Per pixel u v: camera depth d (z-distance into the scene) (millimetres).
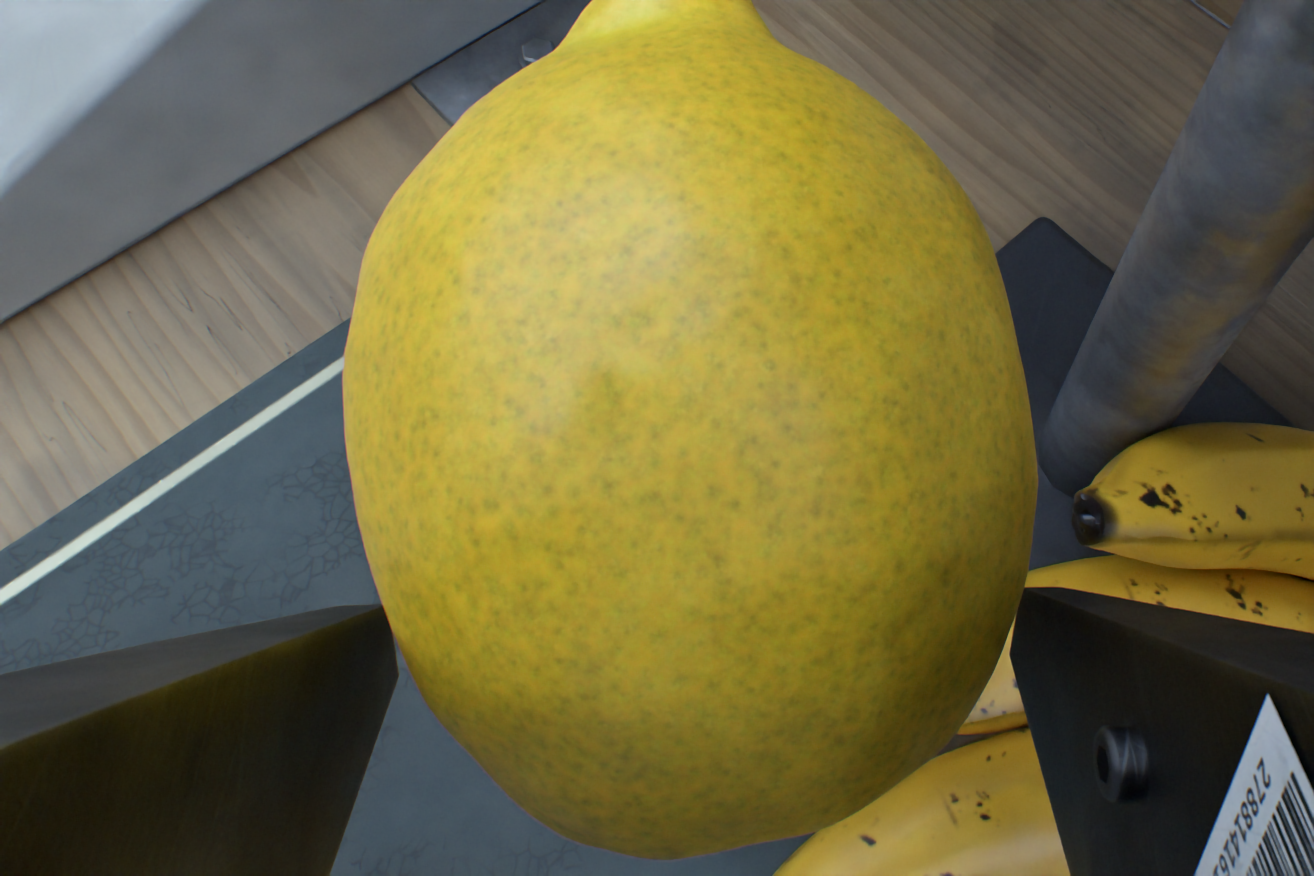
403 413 102
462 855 256
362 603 281
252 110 324
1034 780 234
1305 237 176
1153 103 373
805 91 116
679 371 97
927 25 385
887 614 102
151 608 278
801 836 261
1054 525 290
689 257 99
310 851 103
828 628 100
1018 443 119
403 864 254
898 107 367
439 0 345
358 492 109
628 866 256
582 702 97
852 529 99
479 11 359
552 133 106
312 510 291
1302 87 143
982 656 117
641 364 97
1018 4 391
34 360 311
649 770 100
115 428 302
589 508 95
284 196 339
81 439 301
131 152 305
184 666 83
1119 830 102
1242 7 150
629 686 97
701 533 96
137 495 291
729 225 101
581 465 95
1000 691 243
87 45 289
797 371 99
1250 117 153
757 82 113
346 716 112
